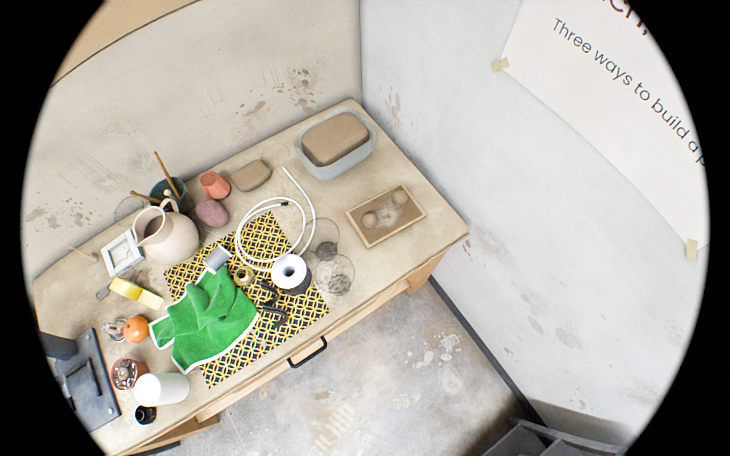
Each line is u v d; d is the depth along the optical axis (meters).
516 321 0.995
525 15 0.433
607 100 0.396
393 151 0.963
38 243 0.736
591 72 0.395
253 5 0.649
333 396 1.371
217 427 1.310
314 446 1.280
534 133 0.553
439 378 1.395
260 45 0.741
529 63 0.478
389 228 0.835
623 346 0.602
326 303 0.766
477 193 0.819
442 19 0.588
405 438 1.290
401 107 0.922
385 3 0.708
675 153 0.341
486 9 0.489
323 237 0.842
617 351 0.627
